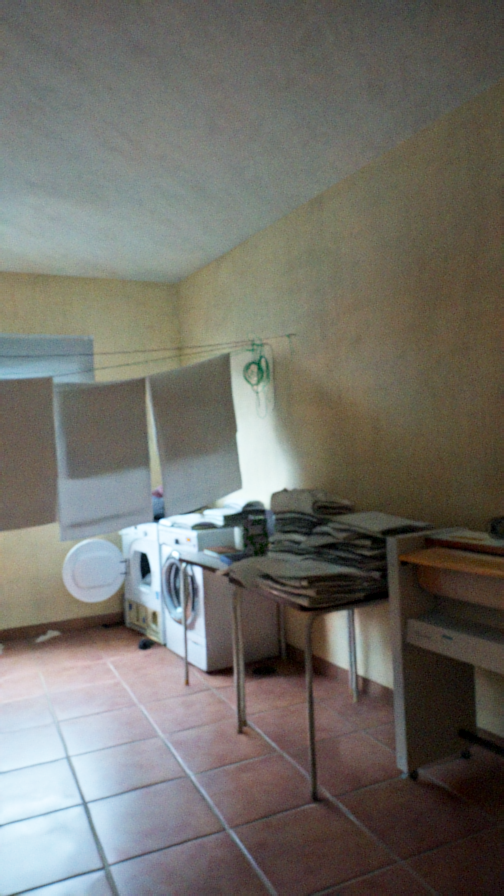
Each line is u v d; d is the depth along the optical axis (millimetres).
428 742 2511
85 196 3472
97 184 3326
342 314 3444
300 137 2922
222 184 3397
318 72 2423
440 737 2544
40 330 4859
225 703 3351
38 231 3970
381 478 3223
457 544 2378
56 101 2538
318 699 3353
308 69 2400
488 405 2638
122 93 2503
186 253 4540
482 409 2666
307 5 2053
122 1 1997
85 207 3624
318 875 1970
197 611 3851
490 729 2693
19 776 2673
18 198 3458
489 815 2246
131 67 2338
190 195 3523
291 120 2768
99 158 3038
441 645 2310
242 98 2577
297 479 3879
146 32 2149
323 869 1997
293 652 3975
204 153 3036
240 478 4007
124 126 2754
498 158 2551
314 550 3107
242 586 2850
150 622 4573
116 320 5099
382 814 2279
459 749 2596
